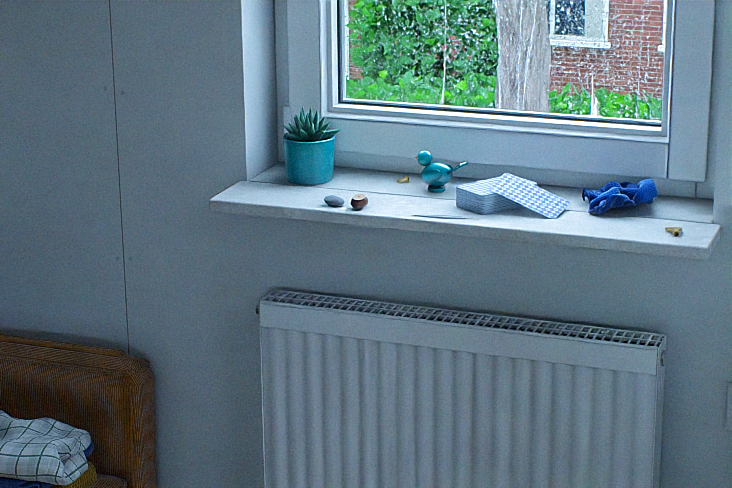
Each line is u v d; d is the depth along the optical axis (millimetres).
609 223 2633
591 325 2750
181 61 2878
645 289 2699
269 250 2923
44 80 2986
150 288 3033
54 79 2978
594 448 2705
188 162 2930
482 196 2675
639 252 2548
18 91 3012
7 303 3155
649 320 2712
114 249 3036
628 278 2704
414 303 2853
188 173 2936
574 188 2830
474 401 2760
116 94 2942
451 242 2796
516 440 2750
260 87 2915
